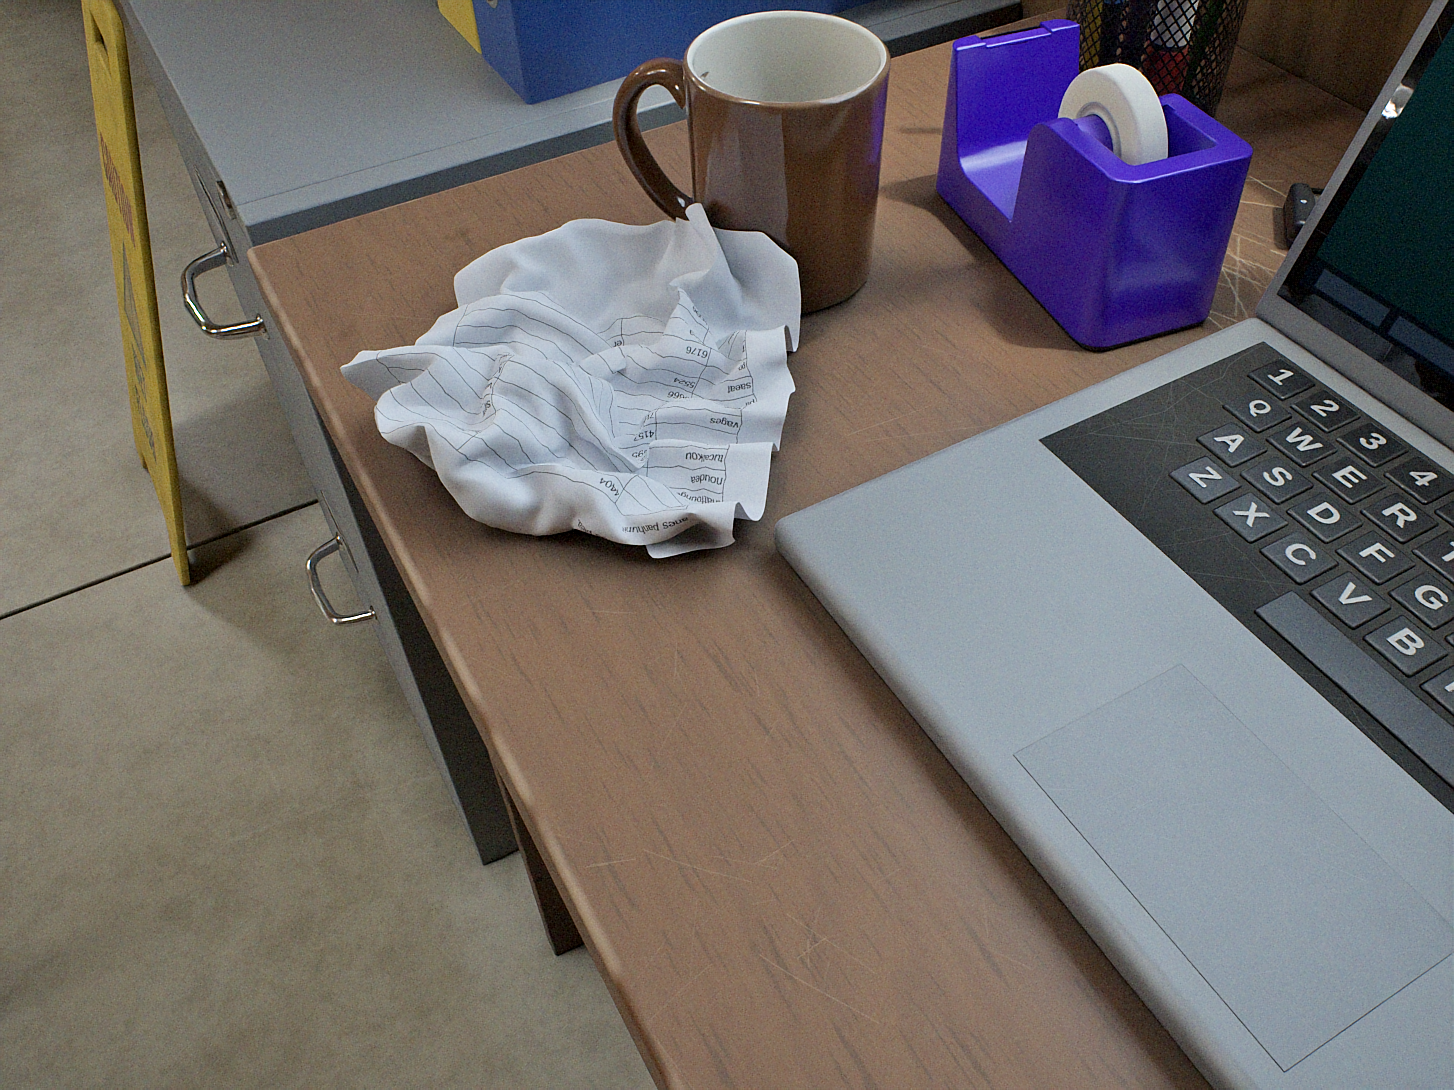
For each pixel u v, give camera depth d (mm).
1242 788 327
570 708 370
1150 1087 290
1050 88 533
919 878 329
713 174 464
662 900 326
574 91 726
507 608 398
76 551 1454
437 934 1111
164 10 819
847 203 468
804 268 482
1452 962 293
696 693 372
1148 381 444
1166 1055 295
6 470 1556
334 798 1212
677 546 407
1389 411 430
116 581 1419
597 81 730
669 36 737
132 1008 1071
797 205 460
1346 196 432
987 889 326
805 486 434
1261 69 641
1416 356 420
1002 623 368
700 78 474
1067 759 334
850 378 474
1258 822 320
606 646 386
